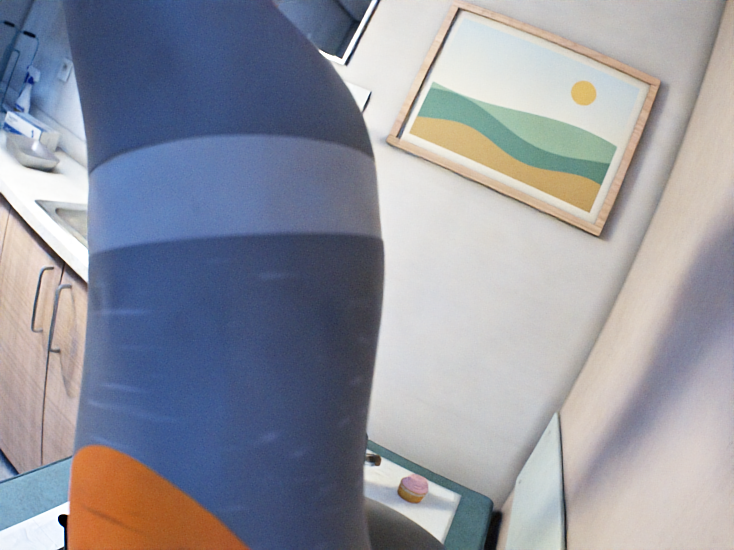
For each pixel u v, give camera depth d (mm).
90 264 166
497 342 1194
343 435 162
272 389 149
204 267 152
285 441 144
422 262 1234
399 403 1229
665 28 1150
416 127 1241
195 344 144
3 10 1472
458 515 986
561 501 686
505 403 1183
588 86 1172
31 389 889
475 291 1209
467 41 1229
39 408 882
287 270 164
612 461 596
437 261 1228
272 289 160
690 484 360
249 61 171
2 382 921
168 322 146
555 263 1179
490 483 1178
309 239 172
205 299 150
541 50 1195
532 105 1194
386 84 1271
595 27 1183
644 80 1138
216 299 151
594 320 1156
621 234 1154
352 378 174
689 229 771
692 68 1135
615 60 1152
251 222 161
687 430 430
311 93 187
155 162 155
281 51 184
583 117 1171
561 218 1161
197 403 137
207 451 131
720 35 1068
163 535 114
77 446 141
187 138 157
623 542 413
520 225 1197
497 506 1172
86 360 156
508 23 1202
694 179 868
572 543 547
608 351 967
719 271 553
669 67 1146
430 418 1213
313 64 198
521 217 1197
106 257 156
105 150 161
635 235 1148
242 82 167
